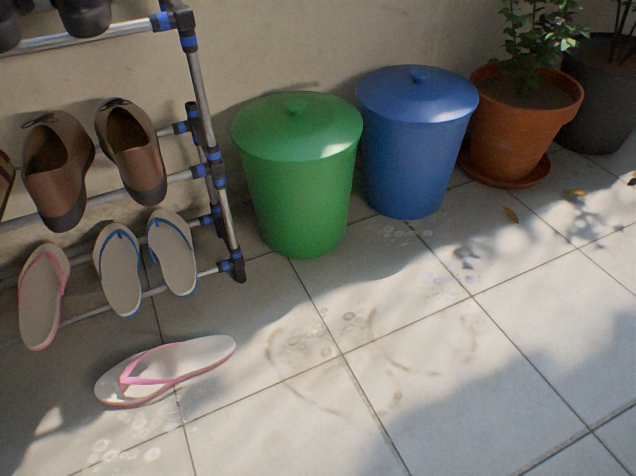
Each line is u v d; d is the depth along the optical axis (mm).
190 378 793
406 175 967
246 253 1009
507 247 1007
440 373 792
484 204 1112
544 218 1072
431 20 1036
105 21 527
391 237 1036
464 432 717
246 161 838
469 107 888
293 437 717
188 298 921
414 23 1021
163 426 732
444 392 766
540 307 888
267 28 880
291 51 933
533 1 933
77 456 700
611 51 1145
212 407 754
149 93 858
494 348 825
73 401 765
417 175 964
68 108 810
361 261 985
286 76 965
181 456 698
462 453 695
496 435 713
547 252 993
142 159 616
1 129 783
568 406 744
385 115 875
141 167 621
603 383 772
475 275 951
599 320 864
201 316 888
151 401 763
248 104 917
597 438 707
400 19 998
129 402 751
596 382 774
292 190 832
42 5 619
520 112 982
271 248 1004
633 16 1342
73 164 658
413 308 893
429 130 875
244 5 833
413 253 999
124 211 999
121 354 830
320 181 828
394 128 890
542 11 1169
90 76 793
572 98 1073
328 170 817
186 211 1075
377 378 788
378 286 935
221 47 863
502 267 965
